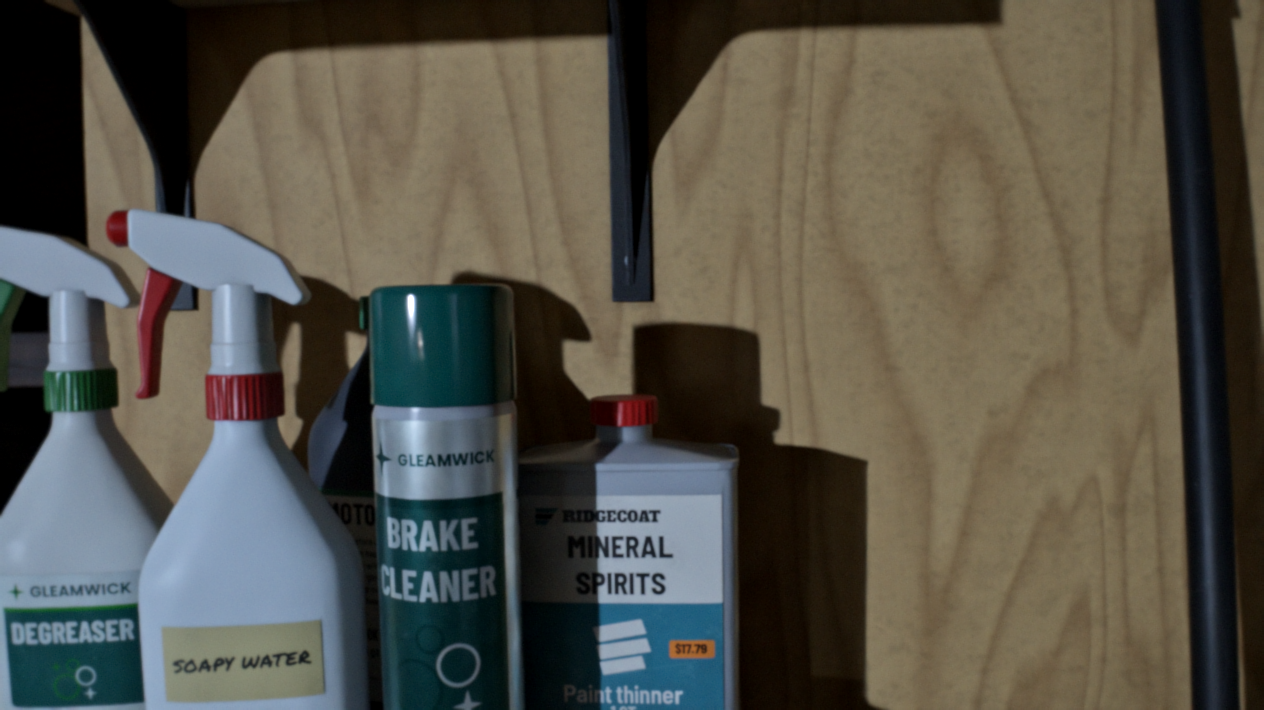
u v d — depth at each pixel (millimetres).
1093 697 605
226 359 444
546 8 606
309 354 630
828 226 601
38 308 757
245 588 435
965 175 592
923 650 611
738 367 610
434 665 426
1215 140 580
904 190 596
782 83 598
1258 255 581
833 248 601
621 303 613
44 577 481
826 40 594
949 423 602
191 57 625
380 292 426
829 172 599
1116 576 599
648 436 509
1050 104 586
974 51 588
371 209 622
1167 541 596
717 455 499
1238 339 585
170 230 441
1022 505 601
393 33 614
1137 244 587
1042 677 606
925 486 605
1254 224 581
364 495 518
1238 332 585
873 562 610
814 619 615
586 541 489
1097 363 593
